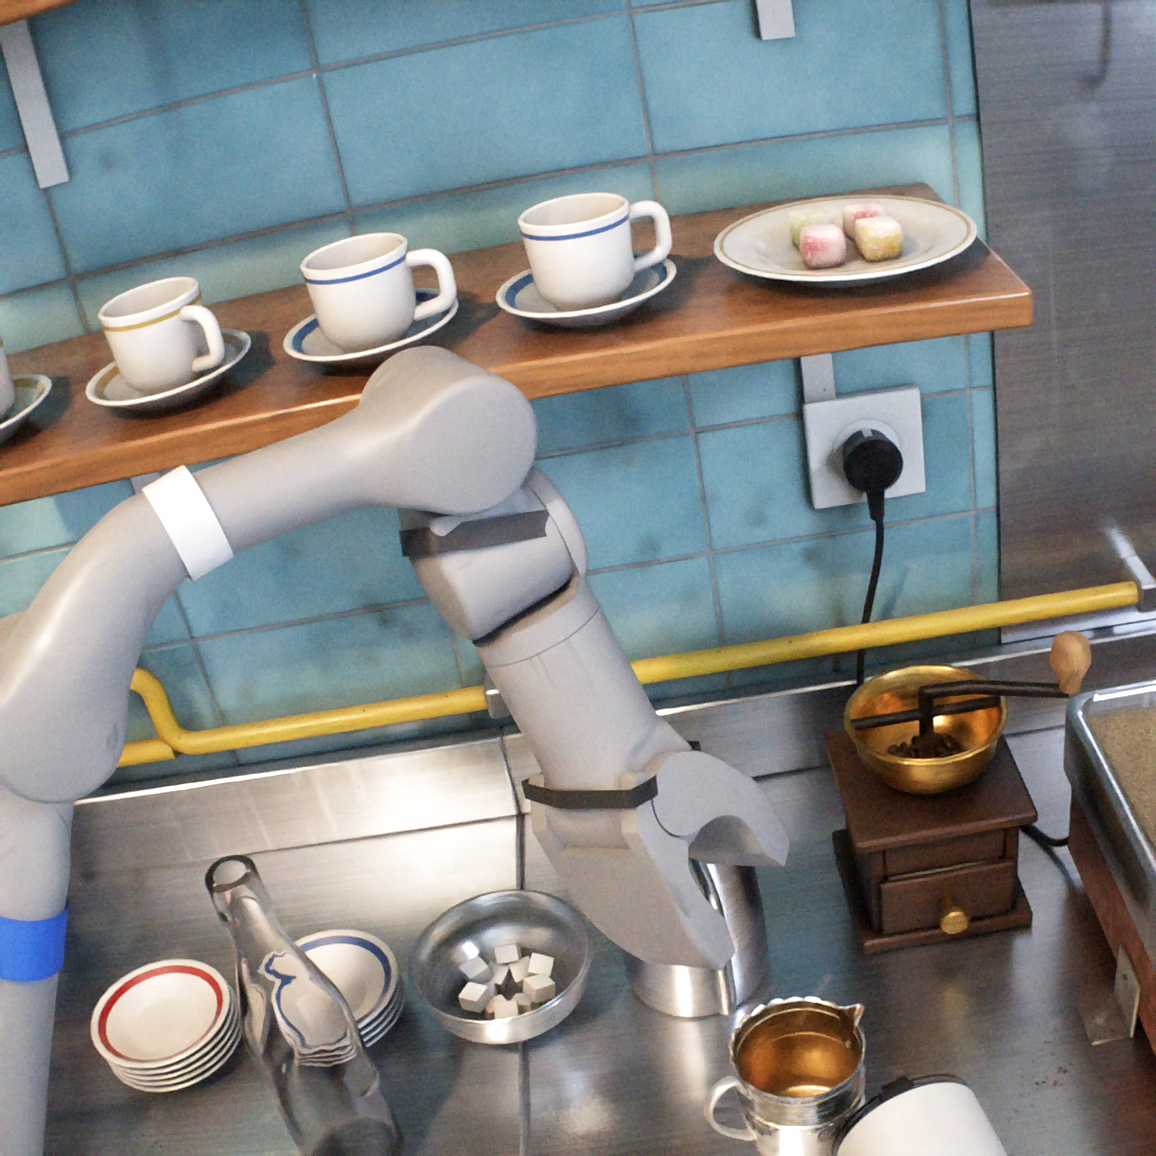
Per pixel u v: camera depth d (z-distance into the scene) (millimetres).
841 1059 861
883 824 924
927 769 897
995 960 945
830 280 718
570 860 751
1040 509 1041
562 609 687
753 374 976
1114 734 905
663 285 739
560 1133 887
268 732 1071
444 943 996
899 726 983
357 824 1155
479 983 975
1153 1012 819
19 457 753
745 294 762
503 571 673
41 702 568
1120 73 854
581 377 733
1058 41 842
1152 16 831
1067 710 916
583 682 696
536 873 1097
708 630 1092
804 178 898
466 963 980
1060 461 1019
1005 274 738
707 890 840
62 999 1052
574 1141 879
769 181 899
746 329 723
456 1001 980
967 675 959
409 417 617
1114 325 959
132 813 1139
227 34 821
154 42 819
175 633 1068
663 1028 948
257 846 1164
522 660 691
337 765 1121
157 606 597
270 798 1136
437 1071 945
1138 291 944
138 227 889
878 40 846
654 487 1022
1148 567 1074
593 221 719
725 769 742
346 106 855
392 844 1152
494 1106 913
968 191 906
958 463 1021
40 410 811
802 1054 874
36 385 804
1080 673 868
